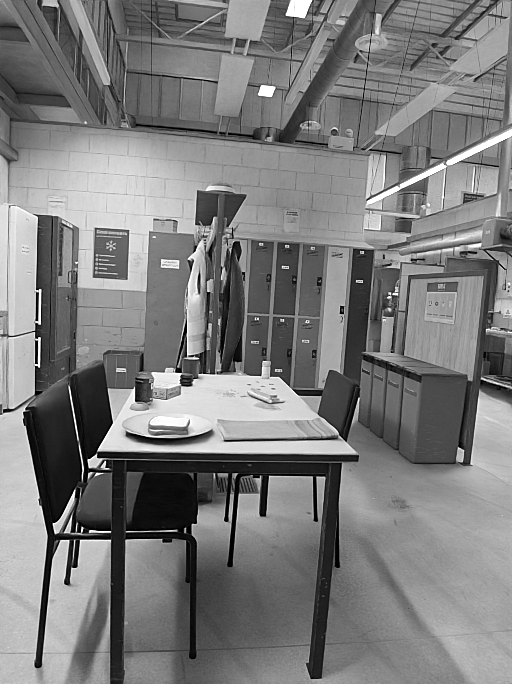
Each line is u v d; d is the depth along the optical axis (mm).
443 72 14402
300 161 5775
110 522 1391
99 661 1422
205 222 4020
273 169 5745
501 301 7194
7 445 3295
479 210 7841
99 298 5636
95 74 9383
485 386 7156
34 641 1480
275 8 11793
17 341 4135
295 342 5558
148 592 1787
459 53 13204
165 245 5233
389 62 14123
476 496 2903
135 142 5490
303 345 5575
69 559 1784
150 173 5552
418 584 1940
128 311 5699
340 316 5597
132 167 5518
